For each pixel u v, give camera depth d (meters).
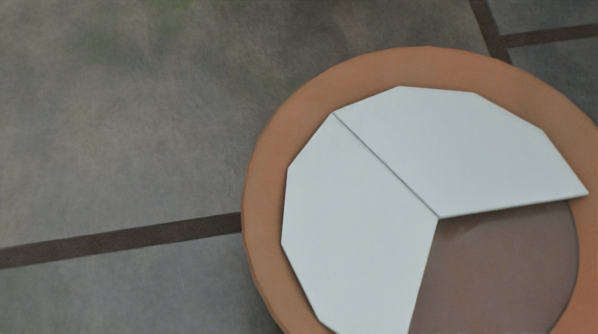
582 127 0.638
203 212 0.714
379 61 0.664
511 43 0.835
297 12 0.842
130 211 0.711
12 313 0.657
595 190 0.626
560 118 0.648
